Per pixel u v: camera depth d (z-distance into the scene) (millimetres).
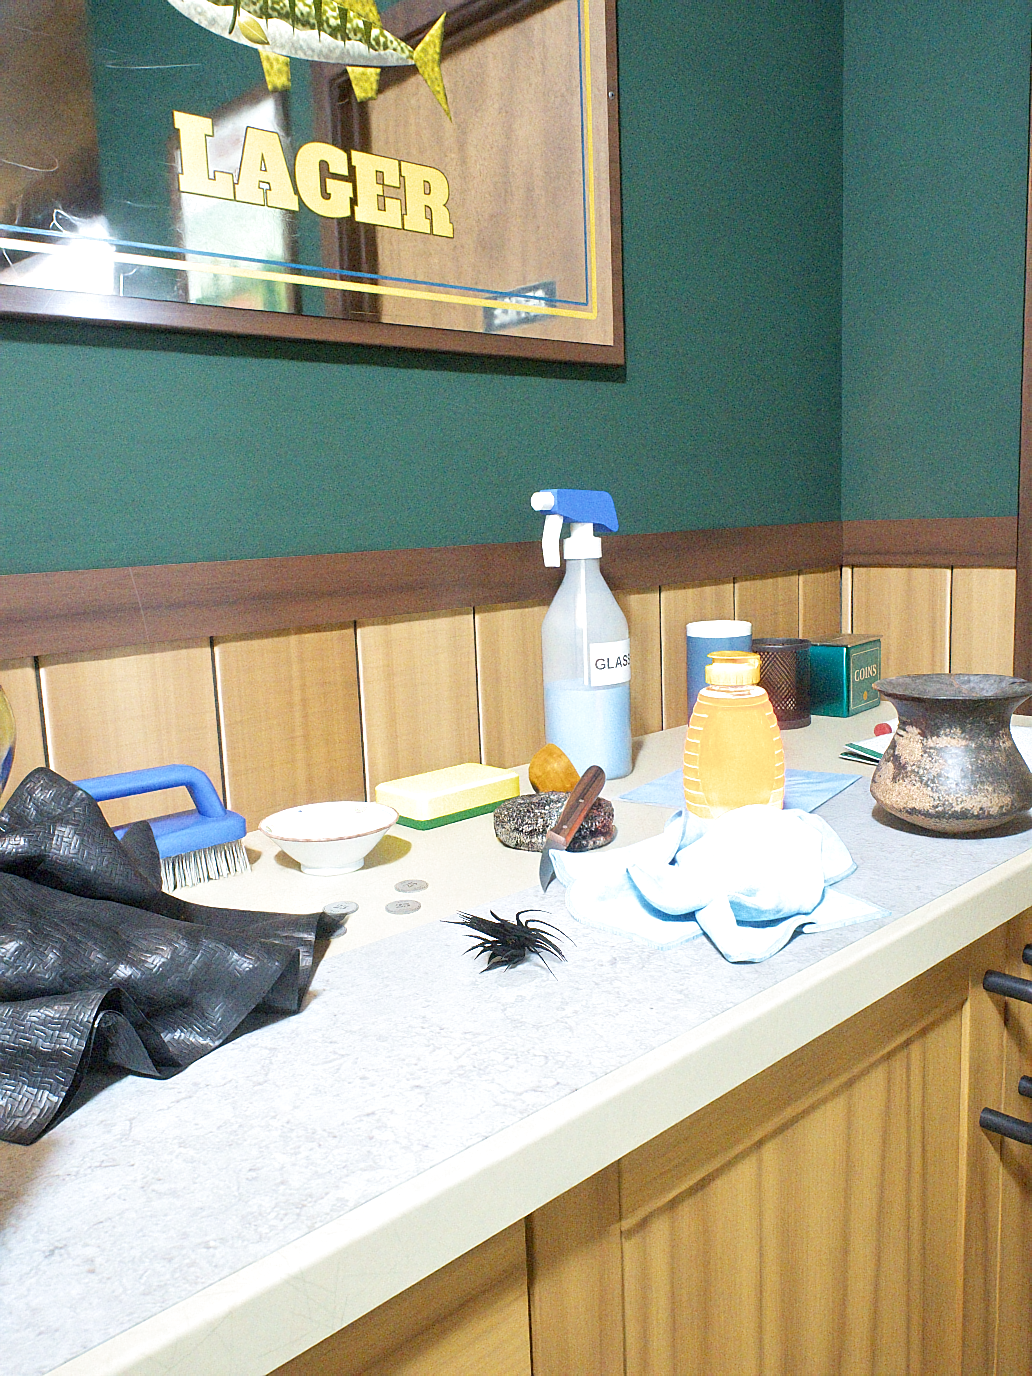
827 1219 717
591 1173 502
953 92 1365
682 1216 610
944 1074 813
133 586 870
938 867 791
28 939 521
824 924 687
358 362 1000
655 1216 594
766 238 1385
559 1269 536
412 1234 433
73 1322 372
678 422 1303
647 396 1263
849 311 1504
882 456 1497
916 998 760
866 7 1430
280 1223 420
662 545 1291
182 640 911
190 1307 378
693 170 1282
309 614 980
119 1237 416
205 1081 529
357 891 794
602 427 1218
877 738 1144
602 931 697
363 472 1014
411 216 1001
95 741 869
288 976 589
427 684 1085
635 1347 592
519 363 1129
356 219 963
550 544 1050
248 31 881
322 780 1013
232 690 944
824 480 1518
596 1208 551
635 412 1251
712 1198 628
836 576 1559
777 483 1445
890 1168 769
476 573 1105
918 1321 819
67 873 583
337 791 1025
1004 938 848
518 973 639
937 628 1472
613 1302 566
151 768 823
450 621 1098
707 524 1355
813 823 783
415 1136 475
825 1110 703
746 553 1401
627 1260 581
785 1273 688
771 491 1438
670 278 1271
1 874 547
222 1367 381
